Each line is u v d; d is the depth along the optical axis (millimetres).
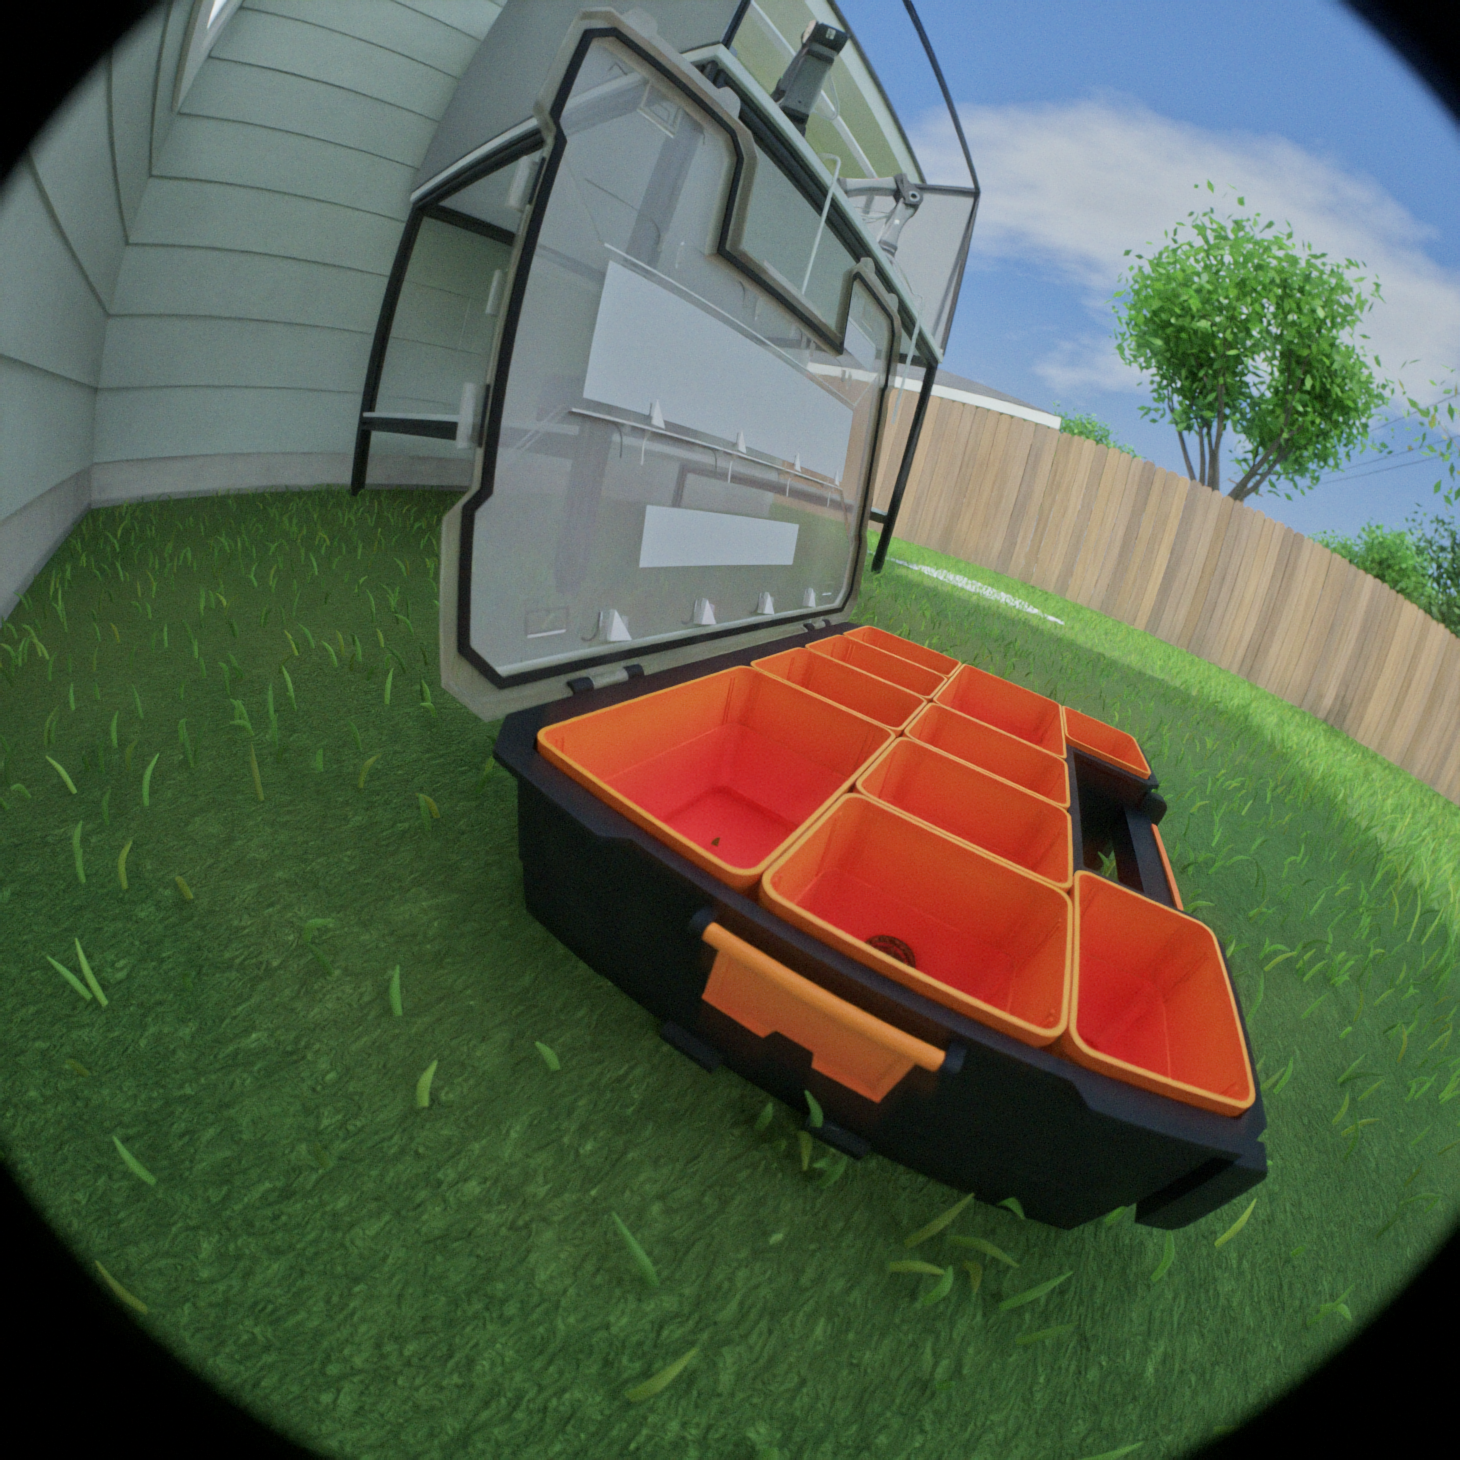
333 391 1015
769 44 1253
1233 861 388
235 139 366
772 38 790
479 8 547
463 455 1482
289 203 609
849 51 1266
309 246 729
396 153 745
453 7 493
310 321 852
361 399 1100
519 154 635
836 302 1353
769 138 564
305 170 581
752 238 1029
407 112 679
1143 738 752
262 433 885
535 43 521
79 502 425
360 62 459
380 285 966
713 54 389
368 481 1235
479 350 1345
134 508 591
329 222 734
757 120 523
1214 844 428
